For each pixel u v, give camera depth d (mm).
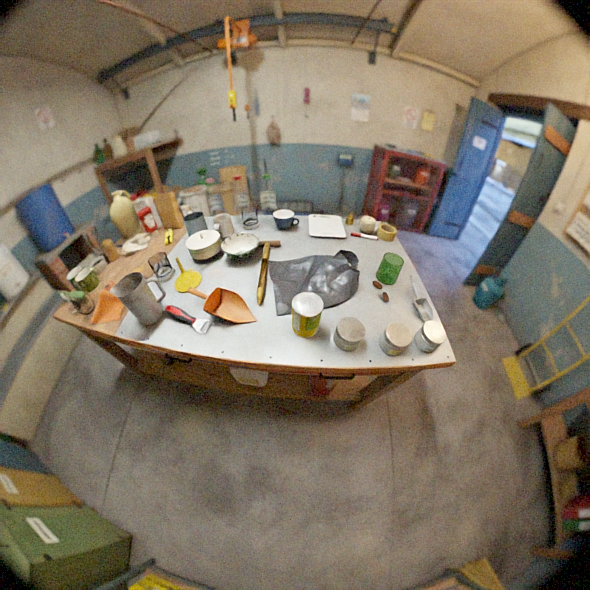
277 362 465
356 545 471
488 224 3168
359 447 886
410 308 566
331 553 454
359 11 706
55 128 919
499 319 1396
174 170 2551
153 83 1505
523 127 1657
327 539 519
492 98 953
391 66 1286
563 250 678
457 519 422
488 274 1575
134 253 835
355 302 591
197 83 1610
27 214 824
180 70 1438
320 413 1052
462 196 1952
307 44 1234
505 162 4469
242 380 919
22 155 671
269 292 629
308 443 928
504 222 1133
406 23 673
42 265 1117
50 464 507
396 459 800
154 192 2167
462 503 485
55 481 408
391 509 592
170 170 2547
